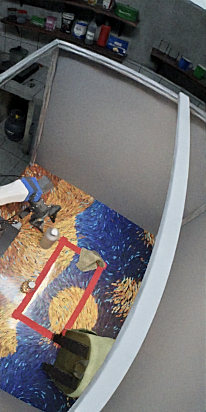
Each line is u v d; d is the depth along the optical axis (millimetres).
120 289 919
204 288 478
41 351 778
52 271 982
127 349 205
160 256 274
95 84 740
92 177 1097
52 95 902
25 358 761
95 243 1056
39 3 1621
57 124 1003
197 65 1065
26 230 1097
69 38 1565
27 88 1843
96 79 722
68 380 515
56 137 1066
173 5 965
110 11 1247
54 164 1221
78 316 860
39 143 1177
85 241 1063
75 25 1514
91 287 933
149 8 1112
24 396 658
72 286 940
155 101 627
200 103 1316
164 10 1044
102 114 811
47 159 1229
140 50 1407
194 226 746
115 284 935
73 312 872
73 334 721
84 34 1548
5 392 661
